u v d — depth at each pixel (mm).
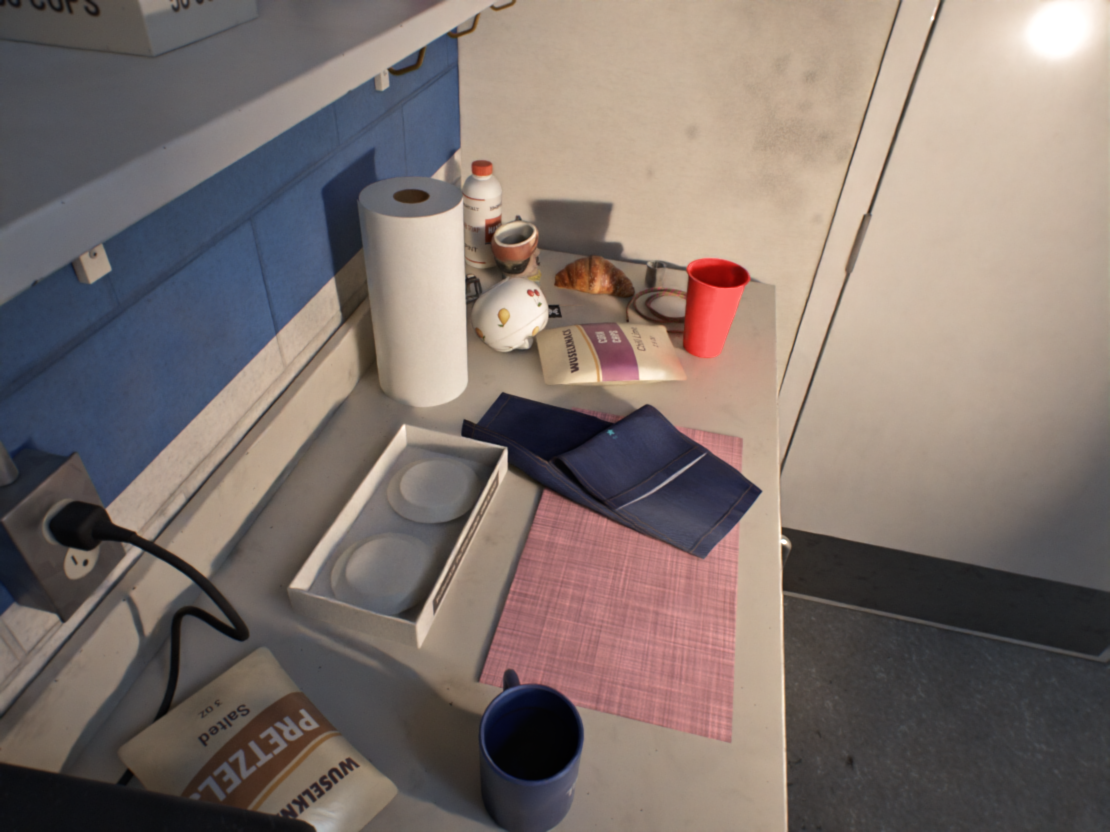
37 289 523
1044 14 1044
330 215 922
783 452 1616
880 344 1413
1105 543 1581
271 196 788
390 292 904
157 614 690
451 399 1027
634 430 962
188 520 715
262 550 803
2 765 305
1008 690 1738
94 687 624
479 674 702
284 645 714
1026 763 1601
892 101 1149
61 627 604
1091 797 1551
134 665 670
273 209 796
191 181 266
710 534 837
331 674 693
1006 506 1579
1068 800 1543
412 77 1091
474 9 523
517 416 1004
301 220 857
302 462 914
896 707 1688
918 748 1614
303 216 859
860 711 1675
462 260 929
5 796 294
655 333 1134
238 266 752
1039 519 1581
